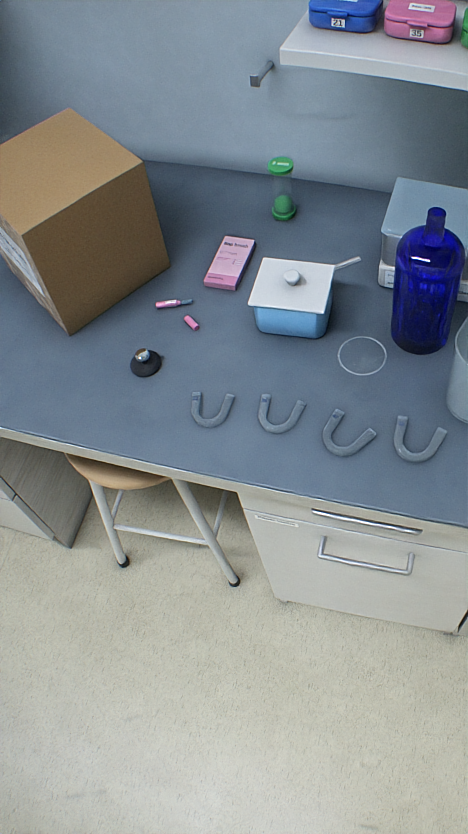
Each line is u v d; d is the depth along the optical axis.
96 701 1.294
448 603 1.194
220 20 0.845
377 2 0.692
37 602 1.392
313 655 1.412
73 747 1.231
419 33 0.688
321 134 1.002
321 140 1.012
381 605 1.276
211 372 0.857
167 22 0.853
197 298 0.923
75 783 1.191
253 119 0.992
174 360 0.862
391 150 1.010
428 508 0.783
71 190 0.745
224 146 1.045
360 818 1.232
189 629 1.410
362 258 0.994
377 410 0.850
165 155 1.074
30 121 1.029
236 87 0.943
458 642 1.460
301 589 1.279
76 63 0.922
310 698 1.360
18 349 0.847
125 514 1.540
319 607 1.473
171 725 1.290
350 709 1.356
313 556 1.096
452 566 1.025
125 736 1.263
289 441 0.813
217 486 0.798
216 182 1.066
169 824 1.177
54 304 0.808
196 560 1.500
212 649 1.393
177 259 0.962
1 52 0.905
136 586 1.448
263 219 1.024
